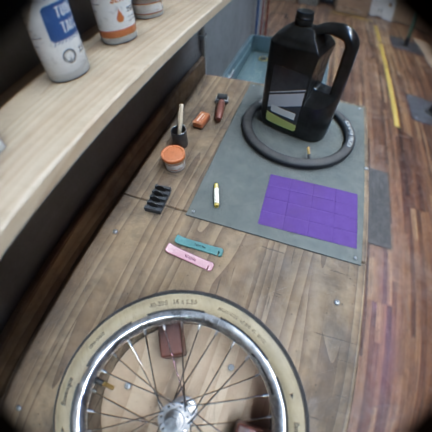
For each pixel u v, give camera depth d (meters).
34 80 0.329
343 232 0.594
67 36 0.277
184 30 0.397
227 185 0.676
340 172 0.695
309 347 0.467
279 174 0.694
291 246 0.581
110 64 0.339
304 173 0.694
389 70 2.716
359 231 0.595
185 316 0.408
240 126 0.804
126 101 0.313
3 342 0.408
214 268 0.555
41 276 0.476
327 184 0.673
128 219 0.627
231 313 0.402
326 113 0.667
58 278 0.522
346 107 0.861
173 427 0.295
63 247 0.515
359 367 1.166
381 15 3.793
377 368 1.157
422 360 1.157
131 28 0.366
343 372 0.440
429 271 1.416
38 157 0.240
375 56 2.905
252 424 0.383
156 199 0.635
